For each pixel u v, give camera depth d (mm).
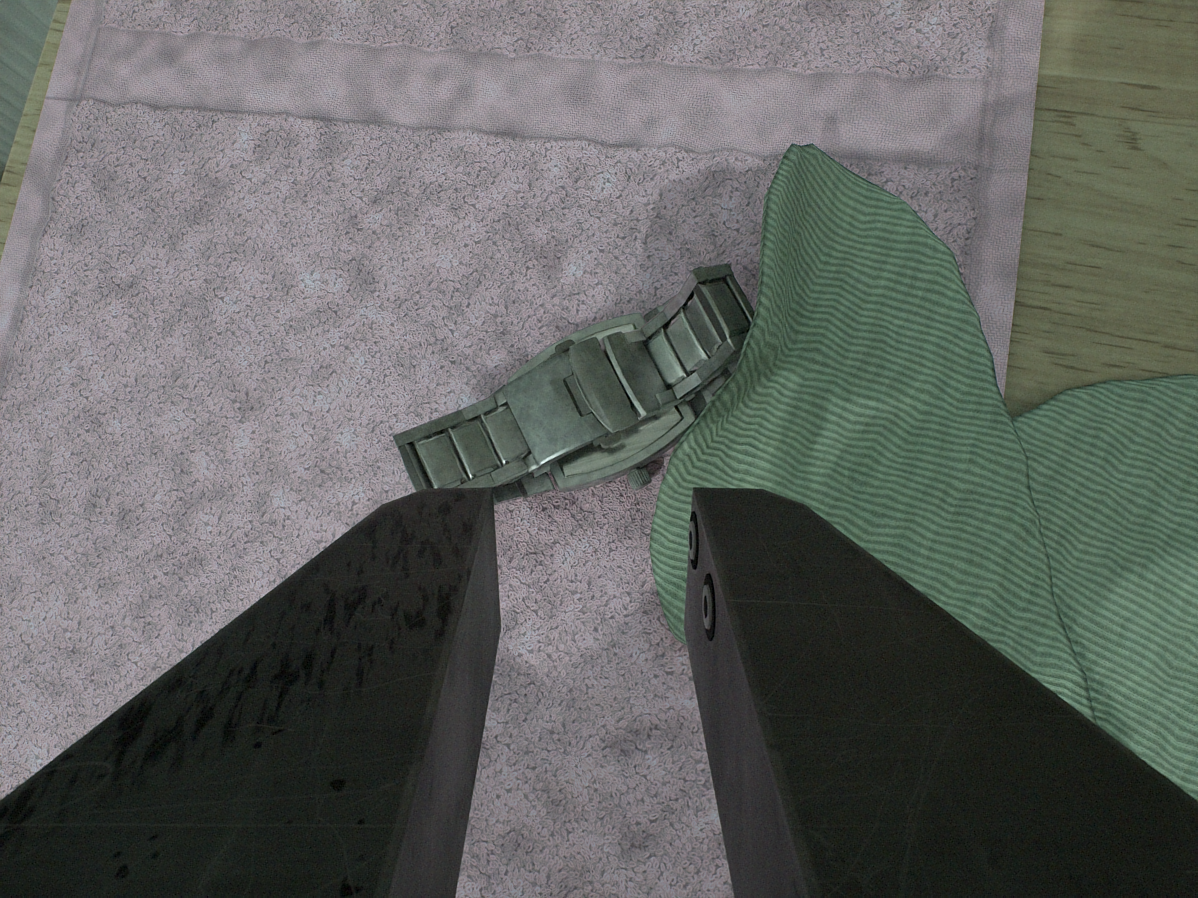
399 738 65
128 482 207
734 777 77
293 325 207
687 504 178
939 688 70
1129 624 168
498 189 203
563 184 201
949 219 185
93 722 199
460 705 81
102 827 57
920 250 182
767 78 197
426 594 84
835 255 184
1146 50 188
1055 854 54
